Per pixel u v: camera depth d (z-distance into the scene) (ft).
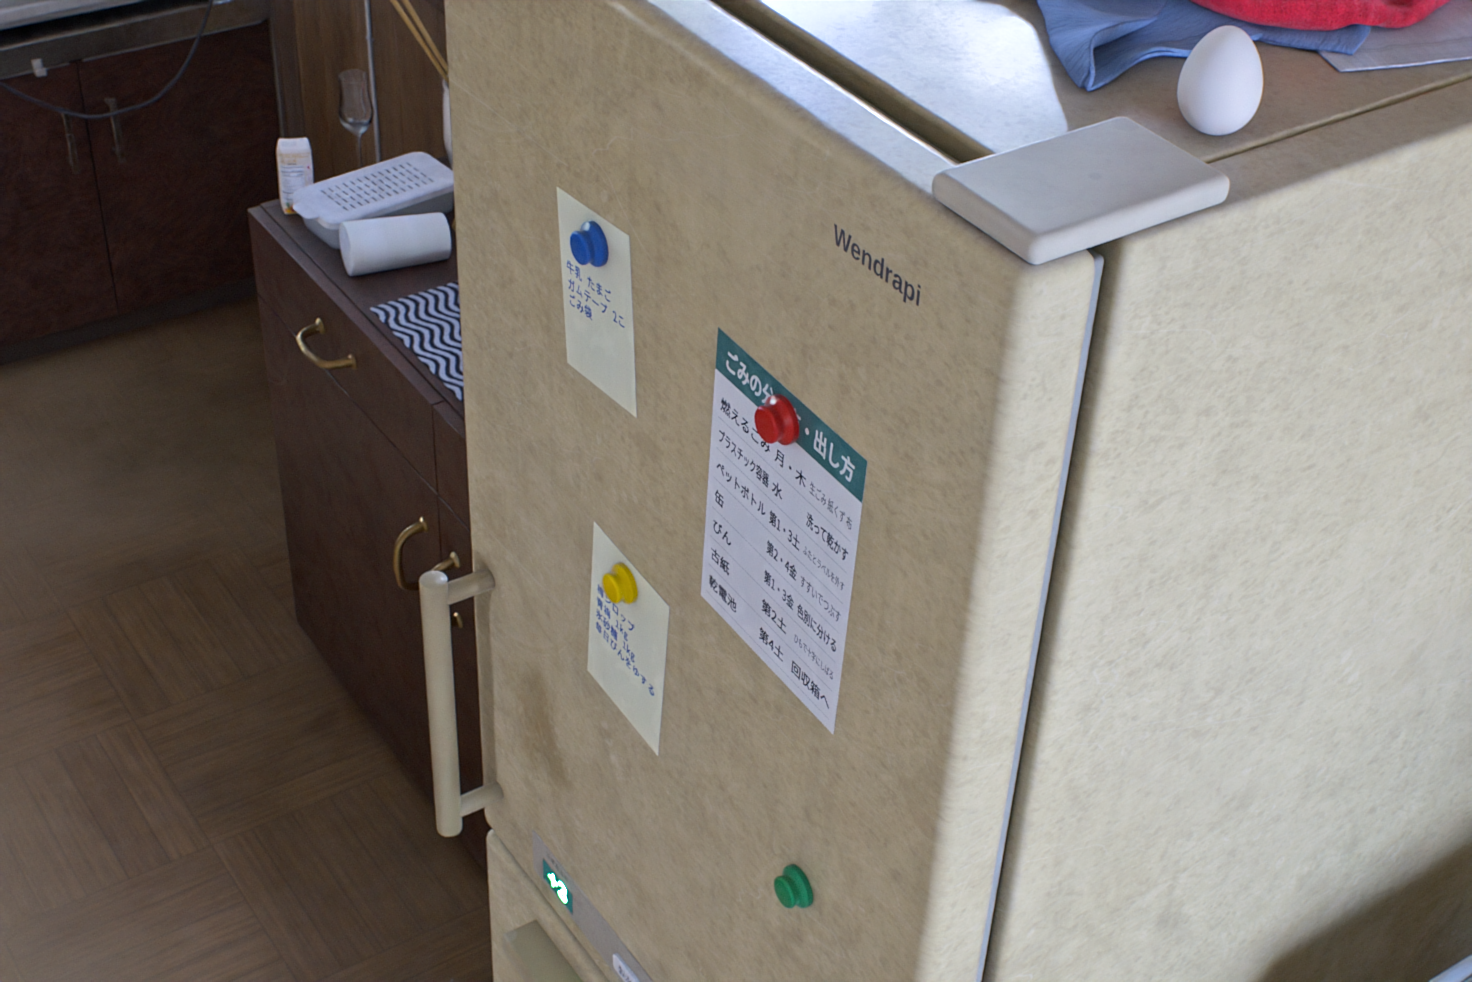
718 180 3.998
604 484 4.892
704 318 4.221
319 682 11.055
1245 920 5.079
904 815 4.176
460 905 9.850
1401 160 3.700
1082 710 4.094
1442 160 3.775
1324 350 3.892
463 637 8.903
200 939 9.624
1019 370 3.408
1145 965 4.890
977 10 4.104
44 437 12.723
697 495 4.501
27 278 12.850
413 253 9.063
